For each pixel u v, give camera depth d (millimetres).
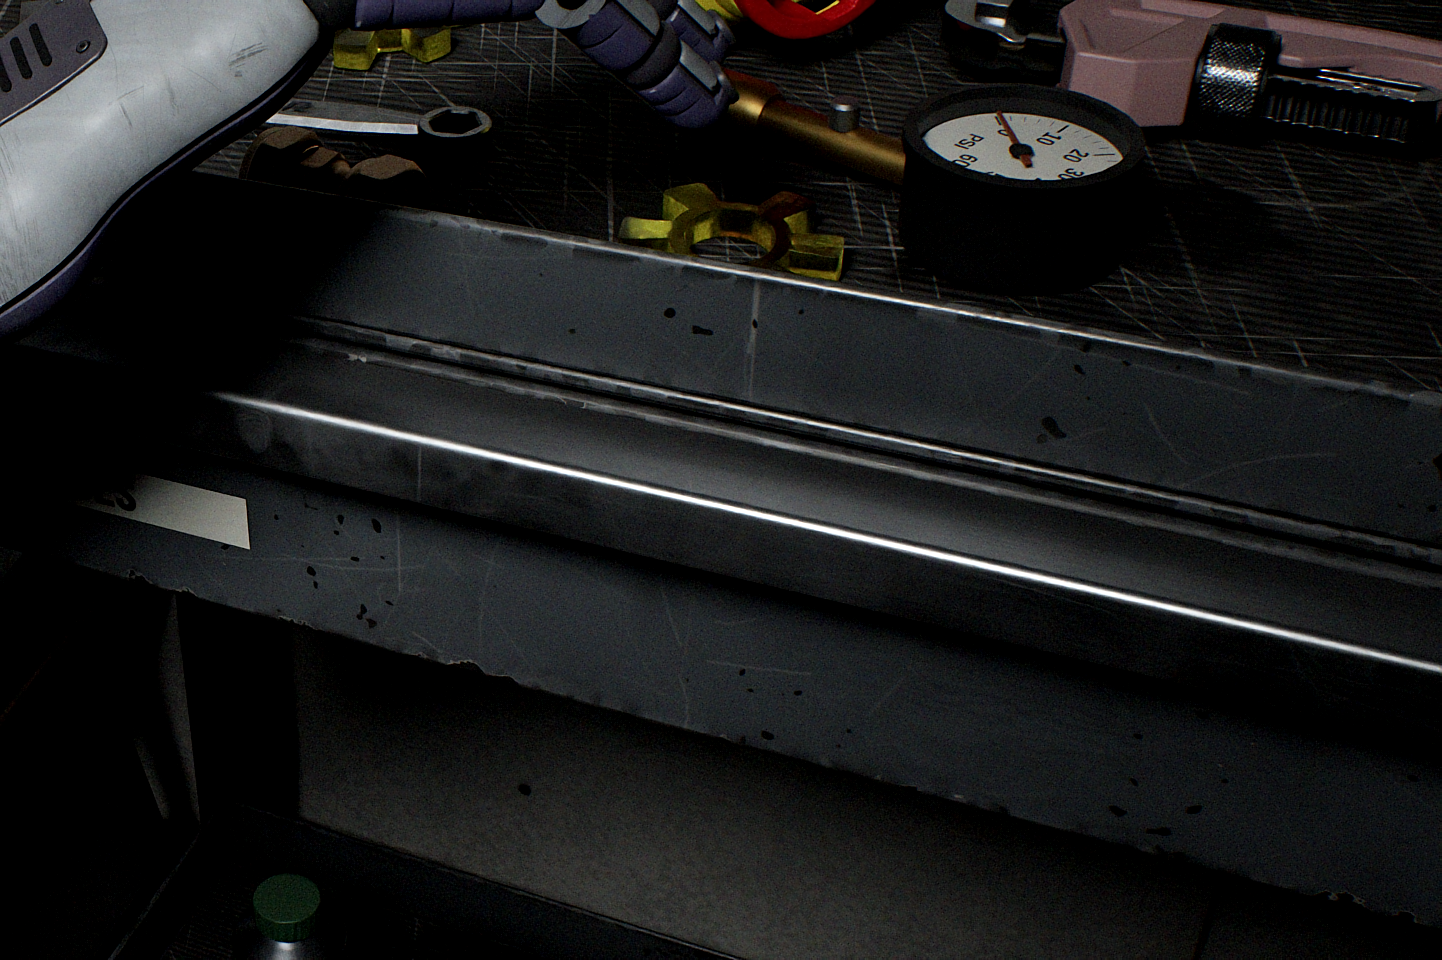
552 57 624
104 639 1437
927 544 441
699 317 465
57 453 596
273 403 512
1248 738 452
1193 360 411
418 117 588
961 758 496
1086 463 436
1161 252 502
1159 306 483
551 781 1296
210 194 516
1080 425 432
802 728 516
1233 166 532
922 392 447
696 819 1252
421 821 1378
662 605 516
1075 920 1148
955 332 435
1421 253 489
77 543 614
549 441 486
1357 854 453
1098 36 546
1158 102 530
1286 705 413
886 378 449
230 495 571
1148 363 416
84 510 605
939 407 447
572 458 480
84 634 1246
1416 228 499
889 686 495
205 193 516
